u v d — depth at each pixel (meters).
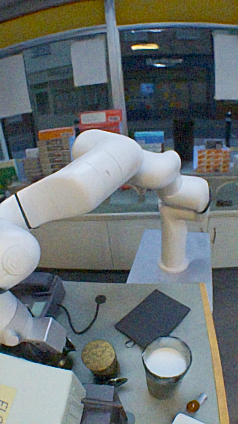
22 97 1.975
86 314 0.527
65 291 0.582
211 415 0.292
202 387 0.343
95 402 0.247
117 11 1.486
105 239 1.697
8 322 0.272
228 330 1.317
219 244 1.623
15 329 0.280
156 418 0.303
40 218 0.388
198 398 0.314
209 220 1.533
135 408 0.323
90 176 0.343
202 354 0.405
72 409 0.216
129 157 0.391
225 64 1.665
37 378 0.223
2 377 0.215
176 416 0.292
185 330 0.463
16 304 0.297
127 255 1.751
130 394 0.348
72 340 0.463
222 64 1.669
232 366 1.092
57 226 1.682
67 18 1.535
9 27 1.572
